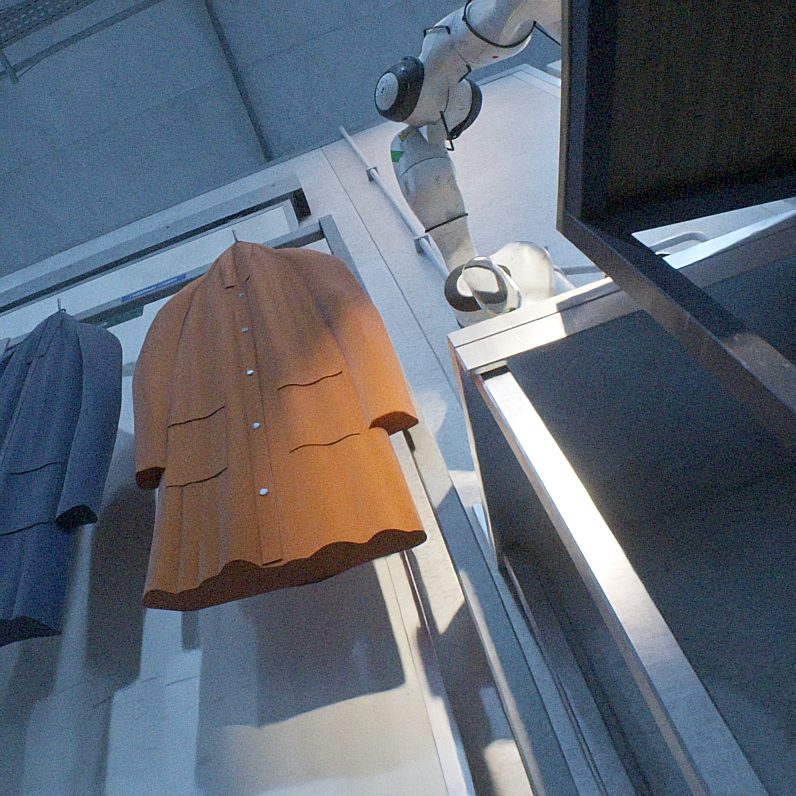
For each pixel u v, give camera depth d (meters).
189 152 5.180
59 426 1.217
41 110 4.980
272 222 2.121
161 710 0.902
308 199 2.378
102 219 5.518
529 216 1.695
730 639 0.721
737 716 0.651
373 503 0.786
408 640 0.838
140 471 1.007
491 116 2.314
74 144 5.140
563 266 1.364
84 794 0.832
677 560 0.836
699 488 0.862
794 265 0.646
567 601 0.867
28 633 0.888
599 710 0.695
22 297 2.482
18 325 2.313
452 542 0.756
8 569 0.956
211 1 4.394
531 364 0.725
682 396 0.757
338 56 4.741
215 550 0.827
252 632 0.952
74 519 1.010
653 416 0.775
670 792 0.625
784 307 0.679
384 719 0.766
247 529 0.827
